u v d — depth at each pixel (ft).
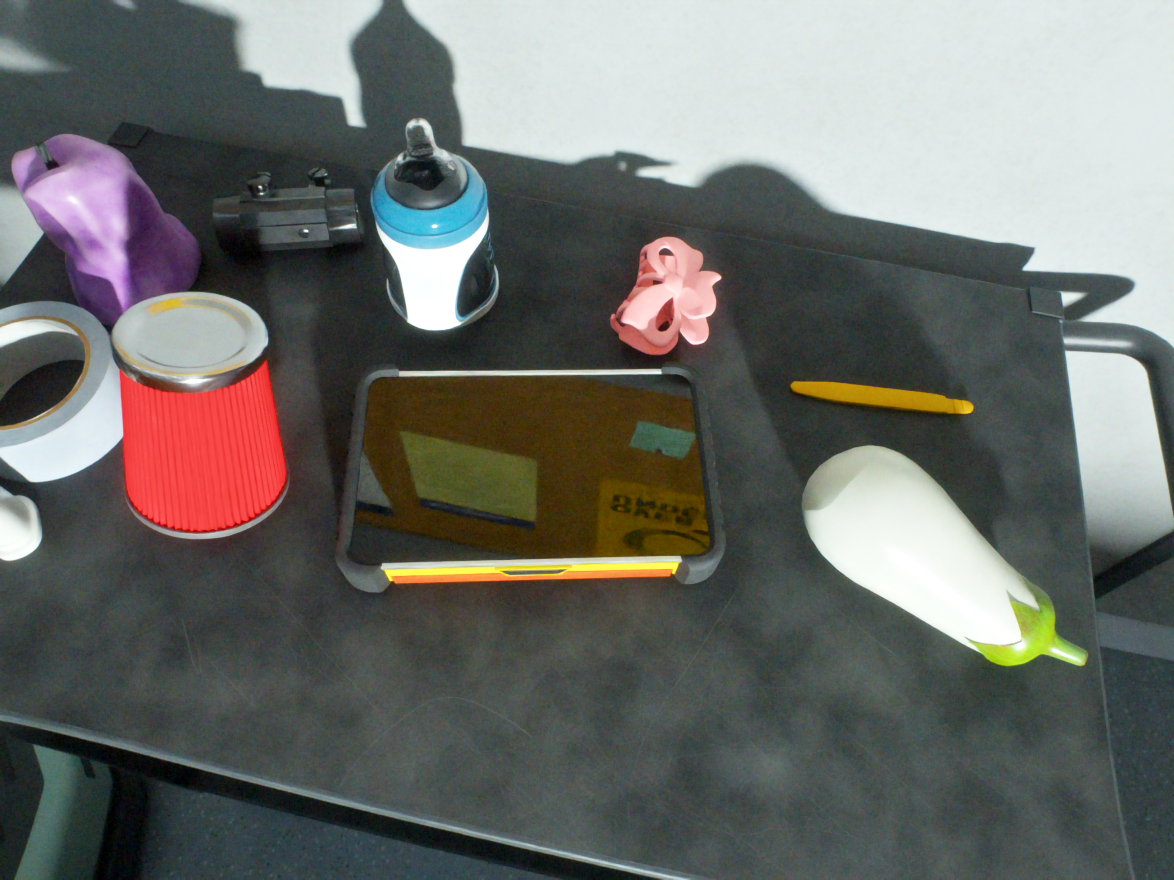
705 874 1.323
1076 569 1.637
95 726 1.388
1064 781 1.422
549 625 1.524
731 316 1.930
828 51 1.800
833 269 2.023
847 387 1.826
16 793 2.997
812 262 2.032
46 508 1.591
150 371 1.215
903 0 1.667
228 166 2.103
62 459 1.583
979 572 1.417
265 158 2.124
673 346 1.828
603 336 1.881
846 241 2.266
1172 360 1.944
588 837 1.344
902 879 1.331
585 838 1.343
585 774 1.394
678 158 2.138
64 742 2.303
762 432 1.768
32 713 1.394
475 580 1.537
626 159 2.175
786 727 1.451
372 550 1.471
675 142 2.097
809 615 1.560
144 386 1.245
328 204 1.873
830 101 1.906
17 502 1.529
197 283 1.900
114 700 1.413
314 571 1.555
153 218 1.726
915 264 2.286
